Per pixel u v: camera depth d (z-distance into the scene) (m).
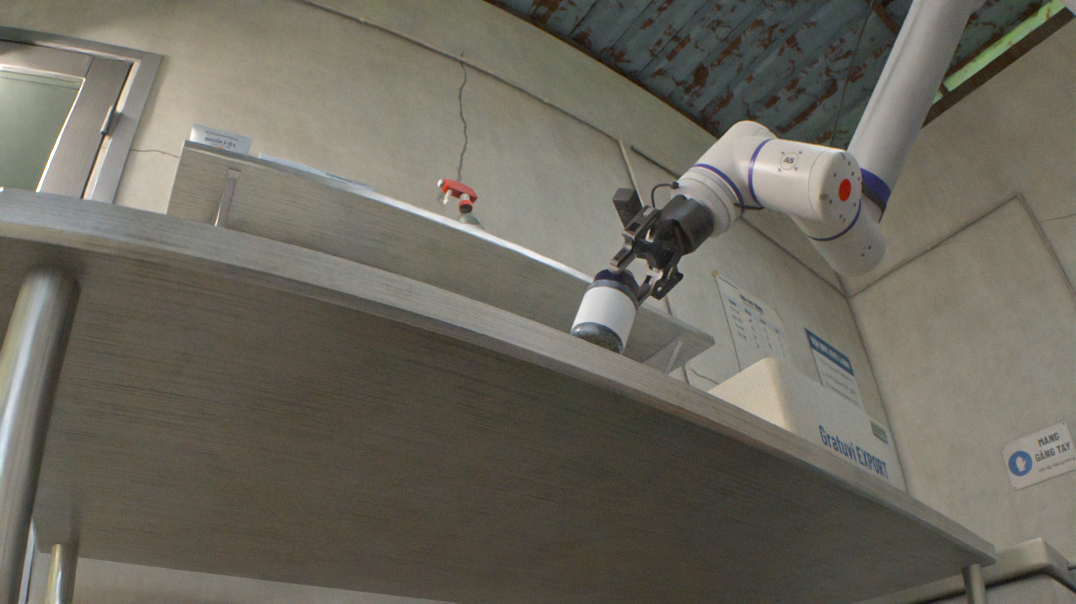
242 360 0.443
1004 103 1.671
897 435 2.346
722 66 2.181
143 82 1.227
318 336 0.416
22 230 0.312
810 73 2.092
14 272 0.340
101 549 0.866
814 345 2.190
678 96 2.403
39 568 0.920
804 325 2.211
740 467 0.575
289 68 1.423
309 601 1.077
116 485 0.654
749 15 1.922
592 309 0.769
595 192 1.793
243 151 1.116
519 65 1.887
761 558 0.853
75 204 0.325
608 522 0.736
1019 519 1.801
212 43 1.350
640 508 0.690
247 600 1.036
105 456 0.588
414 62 1.640
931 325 2.164
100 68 1.199
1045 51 1.448
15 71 1.127
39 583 0.914
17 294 0.359
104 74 1.198
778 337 2.051
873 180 0.647
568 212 1.691
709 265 1.974
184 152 0.964
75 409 0.502
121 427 0.534
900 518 0.675
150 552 0.877
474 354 0.431
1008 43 1.596
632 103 2.171
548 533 0.778
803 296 2.304
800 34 1.926
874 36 1.816
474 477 0.628
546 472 0.611
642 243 0.761
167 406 0.502
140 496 0.684
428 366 0.447
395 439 0.556
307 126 1.380
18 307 0.331
